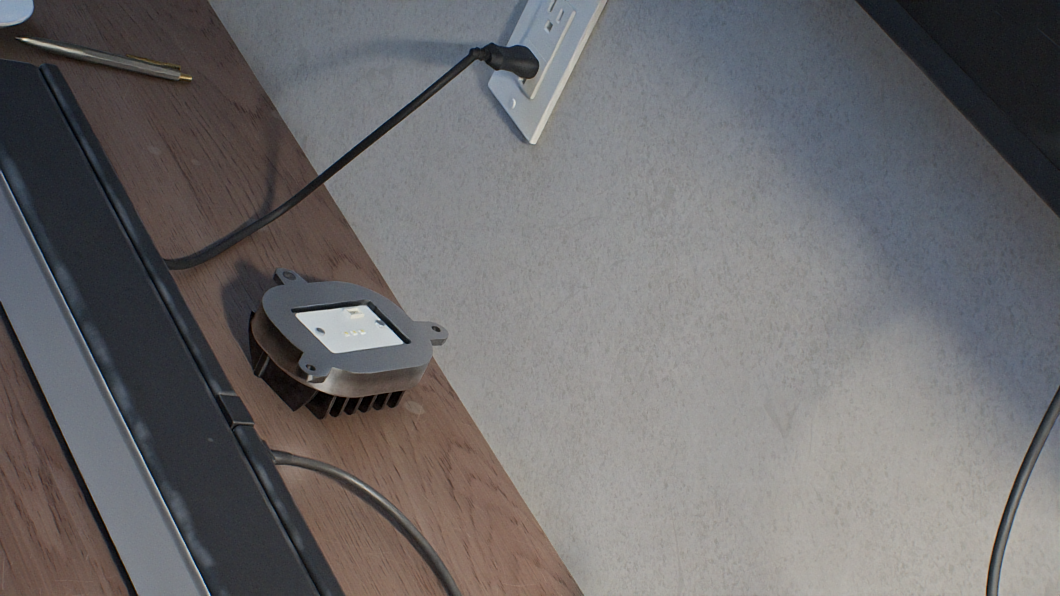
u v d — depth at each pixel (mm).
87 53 1950
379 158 1961
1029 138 1310
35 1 2001
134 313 1584
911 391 1491
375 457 1686
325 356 1671
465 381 1844
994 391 1440
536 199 1797
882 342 1514
